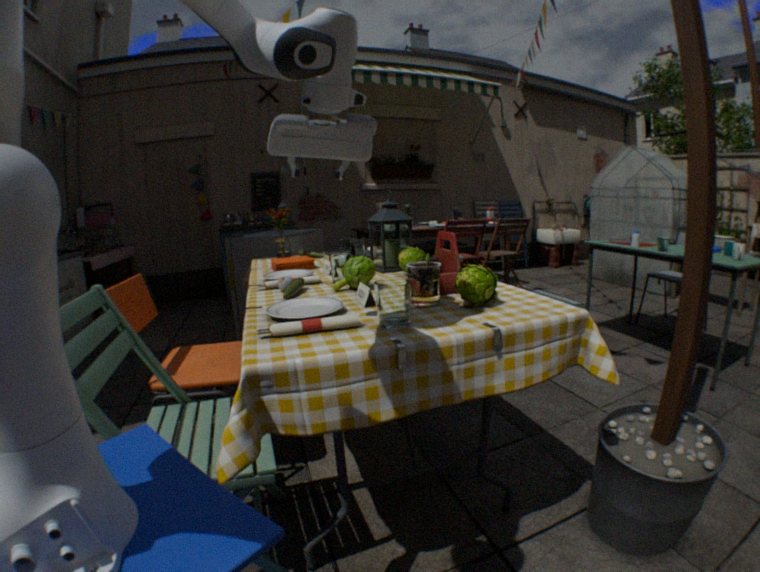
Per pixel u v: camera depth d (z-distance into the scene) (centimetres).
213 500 37.0
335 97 60.0
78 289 264.3
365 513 115.4
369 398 66.1
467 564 91.7
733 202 460.3
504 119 523.8
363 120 67.0
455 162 517.5
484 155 529.4
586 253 633.8
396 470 138.0
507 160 543.3
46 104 272.7
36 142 263.6
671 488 72.1
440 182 516.7
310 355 63.7
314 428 64.0
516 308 87.0
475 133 517.8
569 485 118.4
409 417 176.5
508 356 75.4
